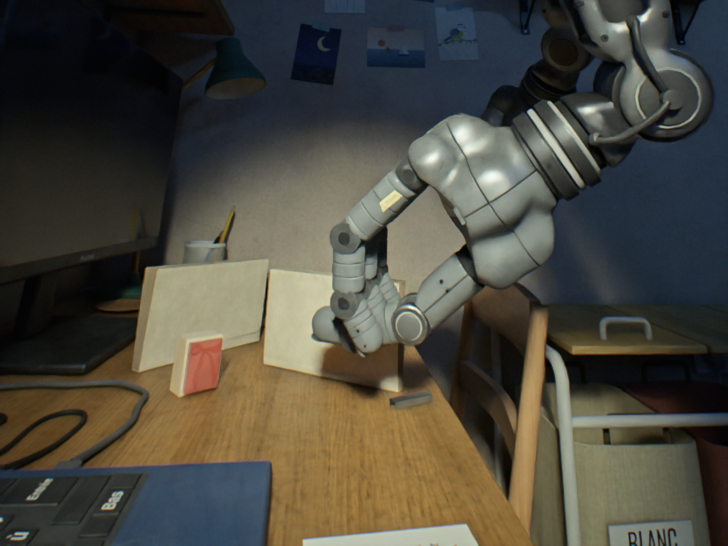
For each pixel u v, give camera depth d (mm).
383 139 1170
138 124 788
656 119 364
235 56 1020
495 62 1267
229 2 1238
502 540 285
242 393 485
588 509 705
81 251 631
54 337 605
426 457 375
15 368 511
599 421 716
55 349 560
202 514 277
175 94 954
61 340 594
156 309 556
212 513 278
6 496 283
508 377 1033
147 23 1100
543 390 977
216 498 292
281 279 592
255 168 1115
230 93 1079
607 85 405
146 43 1180
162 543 253
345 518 300
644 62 371
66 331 632
